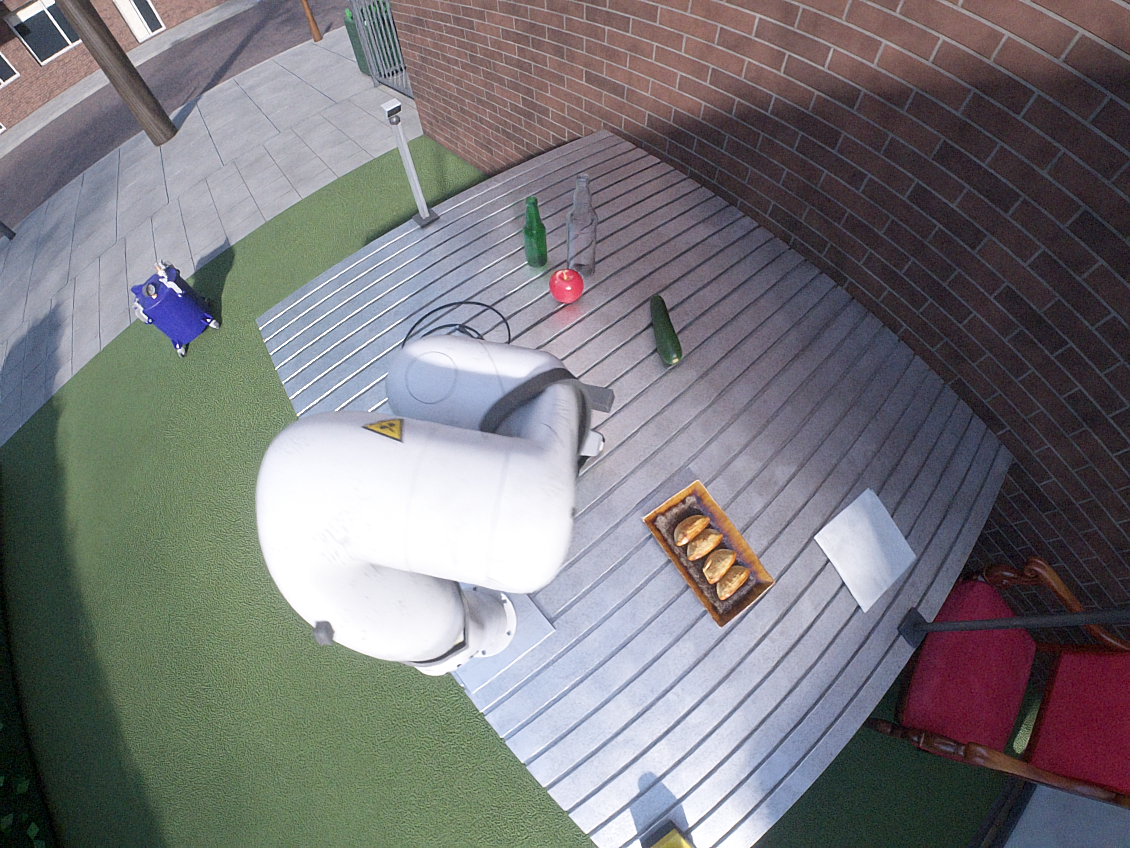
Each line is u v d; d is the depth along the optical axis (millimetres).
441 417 292
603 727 625
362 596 220
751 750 593
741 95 1001
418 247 1098
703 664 665
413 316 993
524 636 683
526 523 196
